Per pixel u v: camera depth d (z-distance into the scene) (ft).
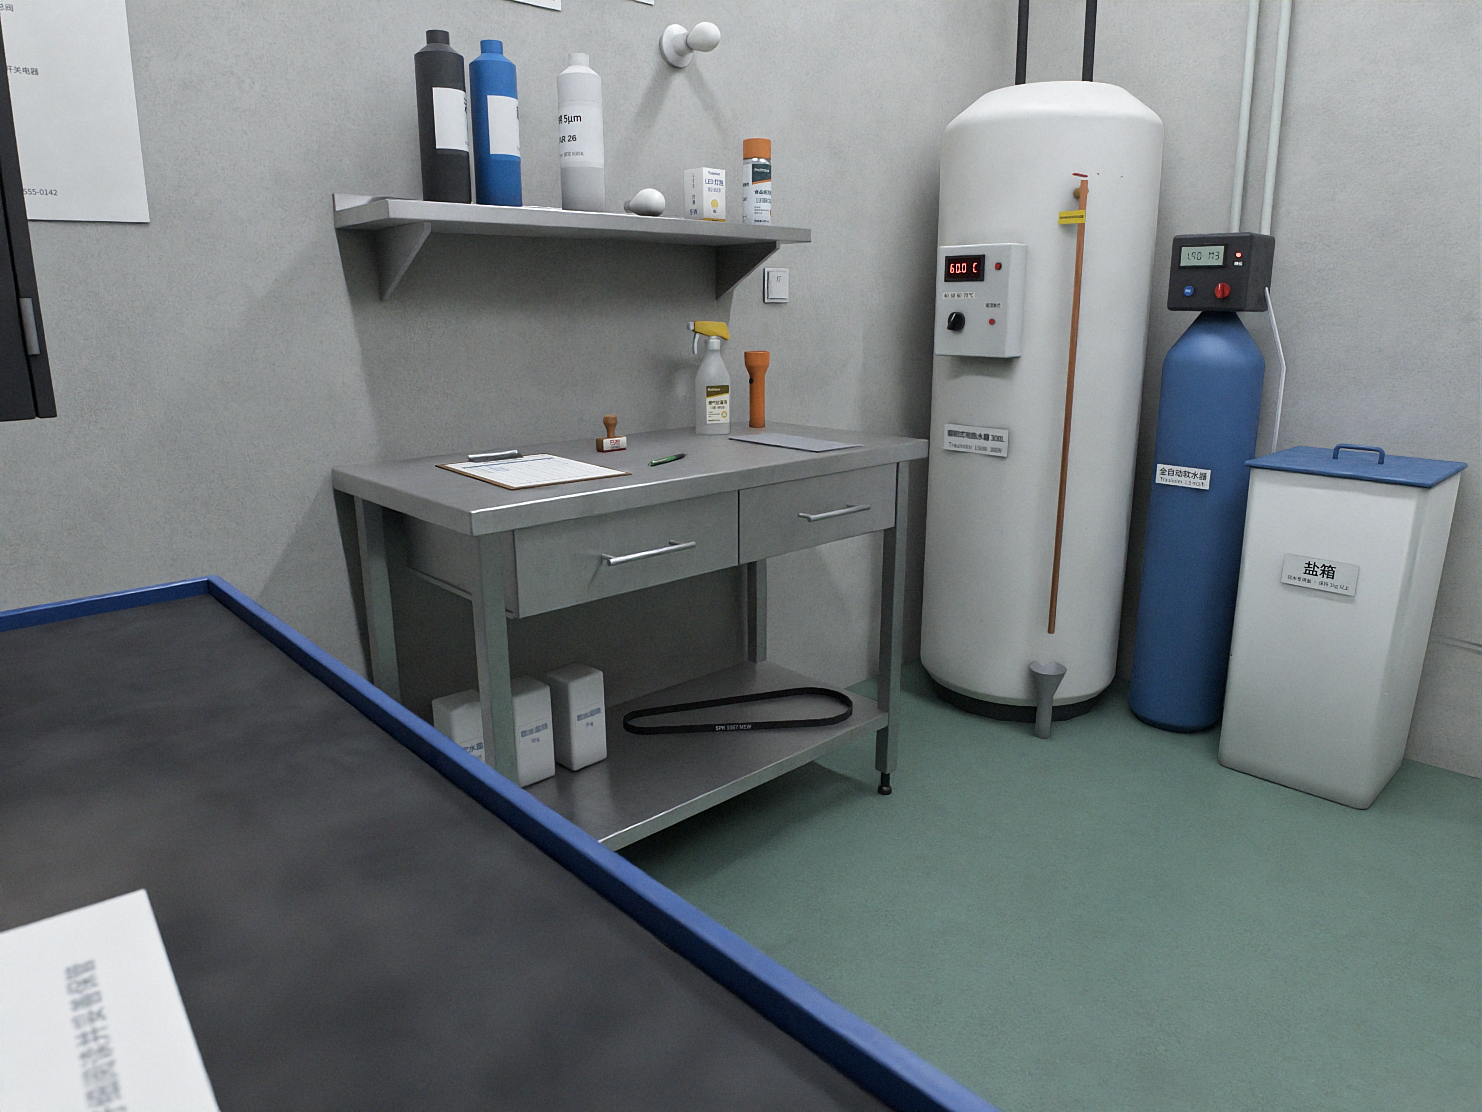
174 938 0.906
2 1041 0.744
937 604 9.046
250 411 5.399
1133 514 9.486
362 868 1.030
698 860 6.648
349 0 5.338
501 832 1.104
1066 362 7.873
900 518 6.972
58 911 0.943
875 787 7.660
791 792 7.590
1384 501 6.680
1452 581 7.548
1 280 2.692
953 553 8.741
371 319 5.780
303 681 1.556
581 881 1.010
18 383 2.768
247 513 5.488
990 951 5.664
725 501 5.732
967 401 8.339
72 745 1.316
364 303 5.732
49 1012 0.779
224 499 5.388
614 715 7.302
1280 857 6.581
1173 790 7.549
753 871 6.514
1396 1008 5.084
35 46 4.386
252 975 0.857
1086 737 8.517
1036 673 8.319
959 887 6.310
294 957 0.883
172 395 5.107
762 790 7.624
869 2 8.183
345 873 1.020
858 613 9.616
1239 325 7.816
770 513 6.016
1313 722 7.316
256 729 1.375
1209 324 7.847
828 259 8.409
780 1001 0.800
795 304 8.231
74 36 4.484
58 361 4.714
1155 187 7.870
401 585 6.229
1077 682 8.641
